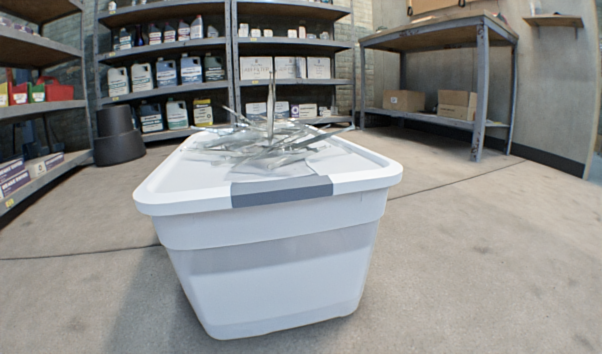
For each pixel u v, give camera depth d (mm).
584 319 175
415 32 1365
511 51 1103
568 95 809
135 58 1834
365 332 315
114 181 1044
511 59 1124
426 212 664
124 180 1053
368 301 376
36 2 689
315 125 2631
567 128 866
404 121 2444
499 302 305
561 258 344
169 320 334
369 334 311
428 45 1808
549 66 888
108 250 510
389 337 299
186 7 1675
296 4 1896
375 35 1753
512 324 252
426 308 340
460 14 984
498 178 898
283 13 2142
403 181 919
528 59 1027
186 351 281
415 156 1287
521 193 722
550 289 281
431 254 477
